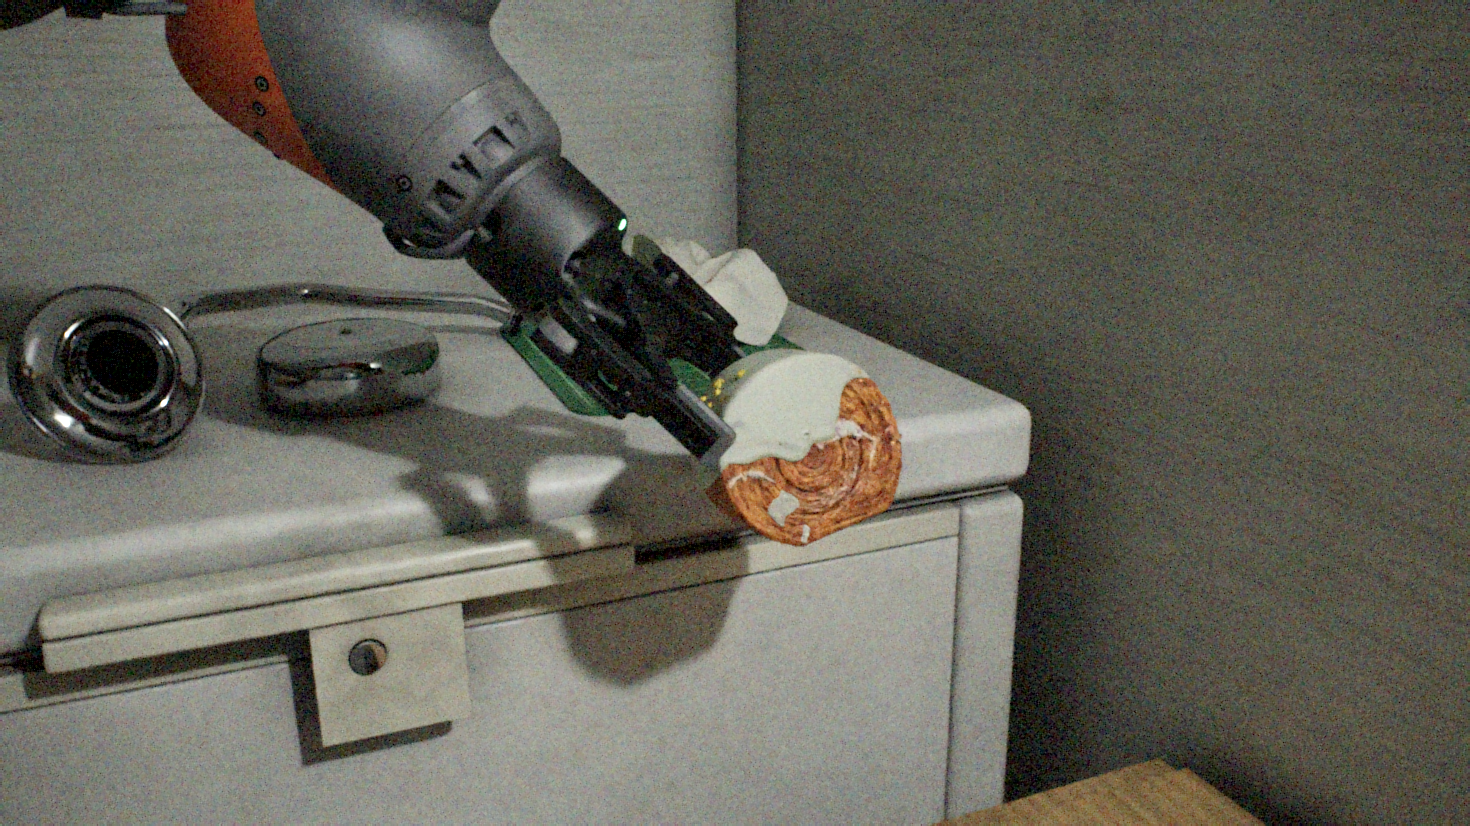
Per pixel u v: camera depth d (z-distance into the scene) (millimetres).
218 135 1239
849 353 1020
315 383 850
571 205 610
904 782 930
